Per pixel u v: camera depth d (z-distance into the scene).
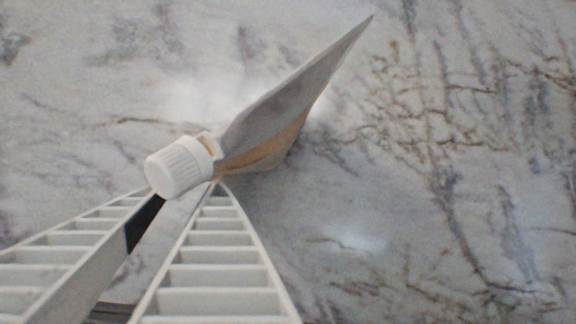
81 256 0.115
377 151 0.309
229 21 0.308
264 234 0.301
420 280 0.305
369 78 0.312
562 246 0.313
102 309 0.276
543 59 0.321
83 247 0.116
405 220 0.307
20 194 0.292
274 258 0.300
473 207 0.311
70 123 0.297
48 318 0.090
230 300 0.093
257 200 0.302
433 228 0.308
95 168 0.297
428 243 0.307
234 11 0.309
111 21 0.303
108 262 0.121
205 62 0.305
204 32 0.307
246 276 0.104
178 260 0.114
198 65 0.305
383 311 0.302
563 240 0.313
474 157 0.313
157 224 0.297
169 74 0.303
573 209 0.315
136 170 0.298
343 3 0.314
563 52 0.322
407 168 0.309
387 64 0.313
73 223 0.136
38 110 0.297
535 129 0.317
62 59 0.300
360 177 0.307
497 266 0.309
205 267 0.104
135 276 0.294
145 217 0.152
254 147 0.195
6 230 0.291
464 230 0.309
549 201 0.314
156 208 0.165
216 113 0.304
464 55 0.317
